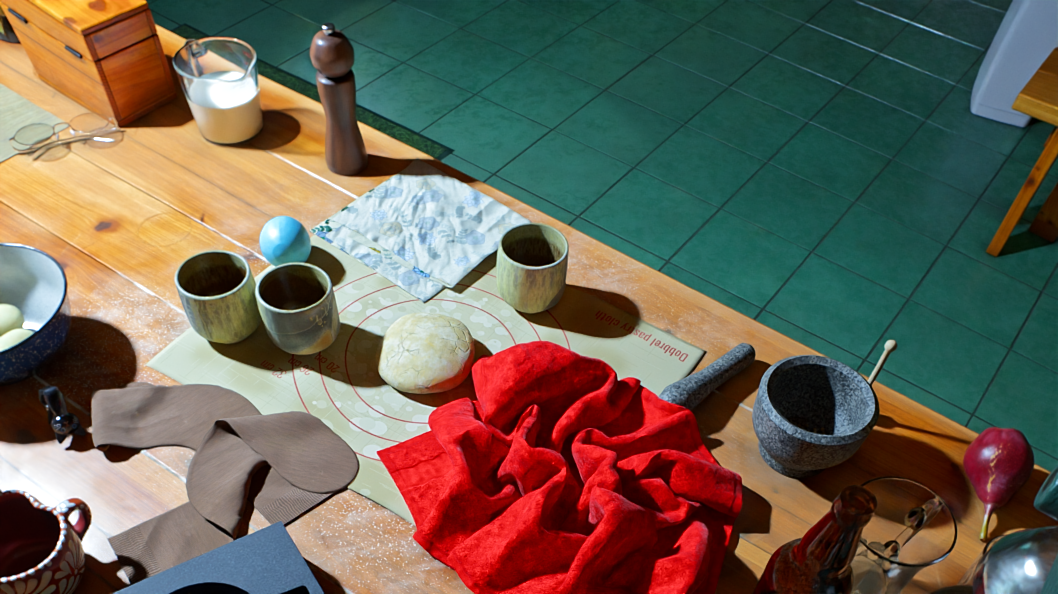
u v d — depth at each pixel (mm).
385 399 949
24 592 744
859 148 2821
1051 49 2755
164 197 1102
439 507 842
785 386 923
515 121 2769
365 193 1124
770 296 2416
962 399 2259
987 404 2256
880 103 2977
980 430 2207
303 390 946
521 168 2642
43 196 1092
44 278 948
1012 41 2771
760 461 938
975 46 3232
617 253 1099
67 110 1188
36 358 886
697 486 865
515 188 2591
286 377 955
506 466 856
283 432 906
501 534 837
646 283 1073
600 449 861
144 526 843
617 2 3222
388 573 837
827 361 903
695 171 2691
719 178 2681
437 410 927
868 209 2652
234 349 972
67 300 907
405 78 2862
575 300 1046
